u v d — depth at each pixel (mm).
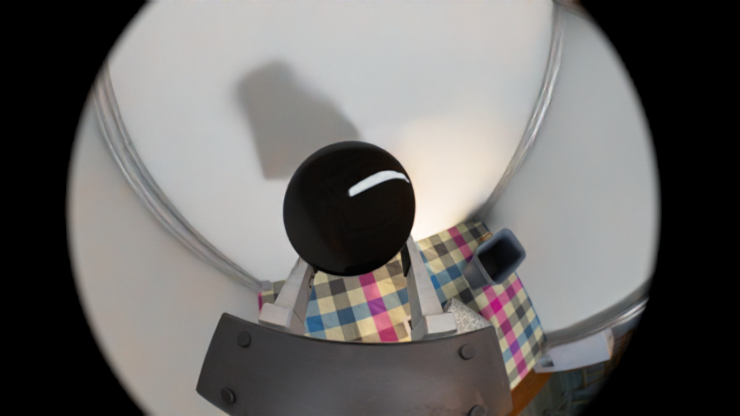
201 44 64
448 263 531
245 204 245
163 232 156
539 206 359
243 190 225
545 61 146
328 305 453
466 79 193
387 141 252
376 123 223
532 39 109
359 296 473
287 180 244
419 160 303
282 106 164
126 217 73
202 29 50
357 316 434
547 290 320
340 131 216
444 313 69
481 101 231
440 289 476
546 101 217
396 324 417
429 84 193
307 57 132
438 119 244
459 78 191
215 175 186
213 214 229
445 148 299
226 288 308
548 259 330
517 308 387
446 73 182
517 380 209
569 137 198
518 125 304
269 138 187
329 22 107
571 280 225
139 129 70
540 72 175
